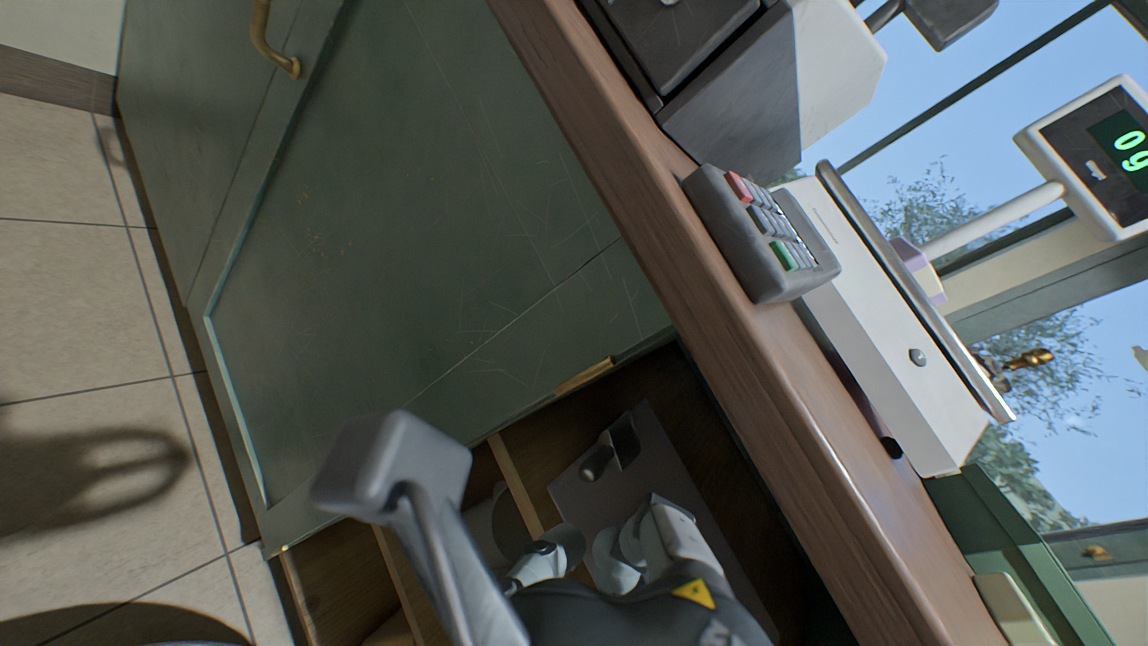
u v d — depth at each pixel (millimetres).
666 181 190
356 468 69
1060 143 481
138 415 633
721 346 181
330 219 405
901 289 402
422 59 307
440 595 60
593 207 232
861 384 351
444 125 302
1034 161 508
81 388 603
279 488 557
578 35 214
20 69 692
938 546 276
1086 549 1235
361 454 70
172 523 603
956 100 1363
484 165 284
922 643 152
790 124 394
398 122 330
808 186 401
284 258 471
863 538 159
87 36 696
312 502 70
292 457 521
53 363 595
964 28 408
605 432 413
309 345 461
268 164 449
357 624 631
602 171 203
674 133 293
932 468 331
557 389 252
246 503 676
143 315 699
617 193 200
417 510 64
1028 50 1259
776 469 174
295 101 402
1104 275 1156
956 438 335
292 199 444
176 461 639
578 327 246
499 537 567
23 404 556
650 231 193
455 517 79
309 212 427
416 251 336
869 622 161
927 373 355
